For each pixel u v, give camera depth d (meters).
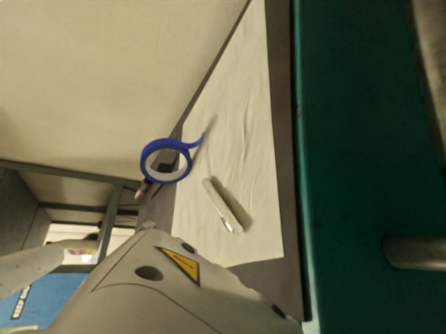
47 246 0.114
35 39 0.586
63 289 3.653
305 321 0.189
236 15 0.494
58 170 1.311
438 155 0.211
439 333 0.225
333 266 0.200
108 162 1.219
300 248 0.206
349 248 0.212
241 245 0.282
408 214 0.259
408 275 0.232
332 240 0.207
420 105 0.336
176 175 0.537
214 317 0.058
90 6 0.503
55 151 1.129
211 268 0.090
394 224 0.246
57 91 0.744
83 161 1.221
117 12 0.508
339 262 0.203
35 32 0.570
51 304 3.568
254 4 0.392
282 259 0.220
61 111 0.837
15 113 0.868
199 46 0.561
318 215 0.209
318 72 0.268
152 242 0.077
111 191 1.692
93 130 0.937
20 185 1.481
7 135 1.015
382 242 0.231
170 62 0.608
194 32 0.531
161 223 0.676
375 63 0.321
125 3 0.490
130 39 0.560
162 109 0.786
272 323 0.079
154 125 0.878
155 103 0.760
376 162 0.264
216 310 0.062
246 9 0.420
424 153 0.306
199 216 0.422
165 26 0.524
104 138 0.991
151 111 0.800
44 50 0.612
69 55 0.617
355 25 0.325
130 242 0.078
